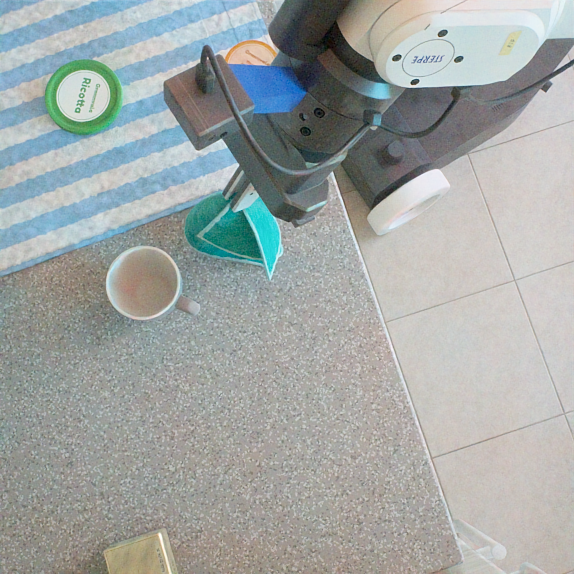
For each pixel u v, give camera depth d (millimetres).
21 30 933
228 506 846
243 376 869
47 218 895
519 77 1710
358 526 842
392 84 520
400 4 447
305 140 552
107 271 889
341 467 853
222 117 457
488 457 1743
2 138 911
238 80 466
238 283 886
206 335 877
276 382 868
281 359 872
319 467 853
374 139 1643
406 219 1801
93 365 872
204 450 856
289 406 864
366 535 841
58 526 844
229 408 863
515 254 1818
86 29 933
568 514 1722
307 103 527
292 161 582
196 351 874
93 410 864
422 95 1704
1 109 917
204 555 838
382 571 835
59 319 881
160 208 897
